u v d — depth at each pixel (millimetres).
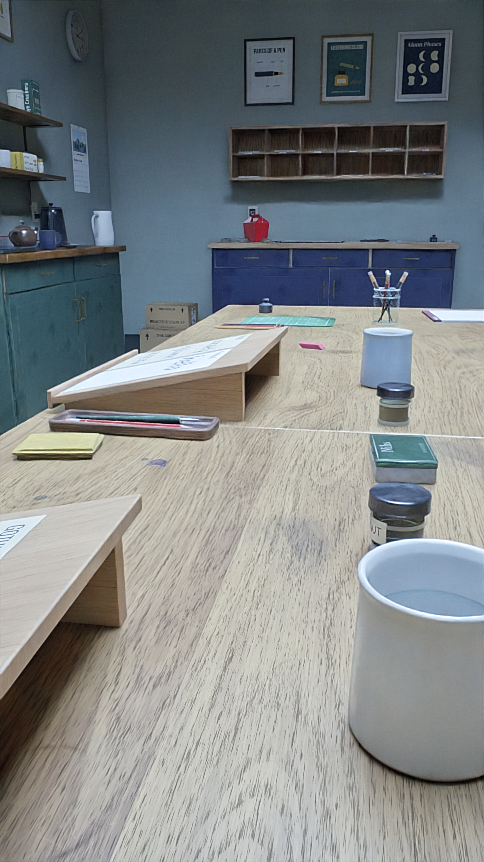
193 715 352
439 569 354
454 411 931
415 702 298
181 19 4909
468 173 4878
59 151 4426
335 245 4634
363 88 4829
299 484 669
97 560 355
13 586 331
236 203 5215
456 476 689
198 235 5333
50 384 3356
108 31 5016
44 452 738
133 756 324
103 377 1000
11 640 278
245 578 490
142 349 5215
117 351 4267
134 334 5652
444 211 4978
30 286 3110
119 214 5391
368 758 322
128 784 308
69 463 731
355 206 5074
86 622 433
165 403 902
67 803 297
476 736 299
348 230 5131
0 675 256
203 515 598
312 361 1281
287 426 864
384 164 4948
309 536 556
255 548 536
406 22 4671
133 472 704
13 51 3787
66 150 4528
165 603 458
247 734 338
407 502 498
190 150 5160
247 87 4956
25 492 651
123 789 305
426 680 293
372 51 4742
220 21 4869
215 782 309
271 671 387
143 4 4923
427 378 1135
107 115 5190
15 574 345
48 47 4196
